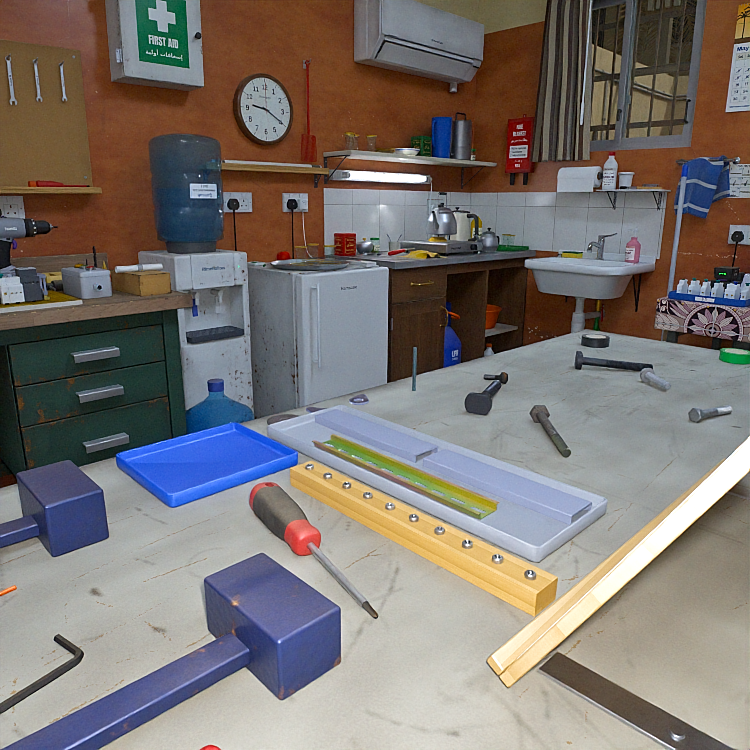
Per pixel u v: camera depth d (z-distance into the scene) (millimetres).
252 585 404
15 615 437
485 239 3322
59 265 2219
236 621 386
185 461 697
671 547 533
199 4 2279
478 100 3652
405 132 3322
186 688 352
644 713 352
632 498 624
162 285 1874
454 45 3169
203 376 2361
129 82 2255
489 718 353
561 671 386
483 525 542
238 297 2447
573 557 519
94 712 330
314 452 712
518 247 3485
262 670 373
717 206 2819
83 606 449
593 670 390
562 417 865
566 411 890
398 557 519
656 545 286
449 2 3357
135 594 465
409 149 3119
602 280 2887
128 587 473
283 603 386
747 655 402
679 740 333
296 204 2883
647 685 377
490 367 1129
